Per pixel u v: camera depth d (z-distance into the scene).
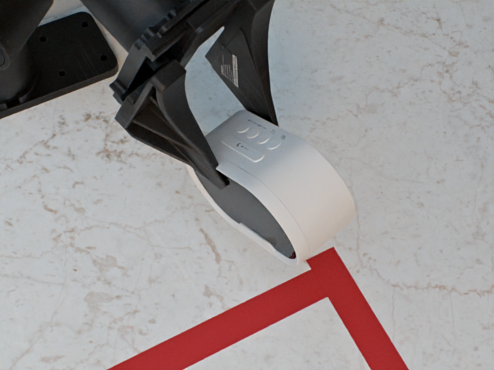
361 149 0.803
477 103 0.837
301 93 0.821
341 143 0.803
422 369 0.721
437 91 0.838
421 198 0.788
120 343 0.704
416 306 0.744
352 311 0.735
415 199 0.787
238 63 0.594
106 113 0.791
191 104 0.804
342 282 0.745
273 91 0.819
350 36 0.855
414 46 0.857
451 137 0.818
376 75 0.839
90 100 0.795
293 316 0.728
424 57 0.853
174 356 0.704
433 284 0.754
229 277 0.737
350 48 0.849
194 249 0.744
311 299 0.736
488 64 0.857
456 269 0.762
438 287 0.753
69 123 0.783
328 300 0.738
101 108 0.793
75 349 0.699
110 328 0.709
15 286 0.715
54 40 0.805
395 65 0.846
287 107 0.813
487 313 0.748
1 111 0.769
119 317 0.713
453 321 0.741
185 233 0.750
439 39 0.864
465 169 0.805
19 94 0.768
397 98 0.830
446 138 0.817
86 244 0.736
